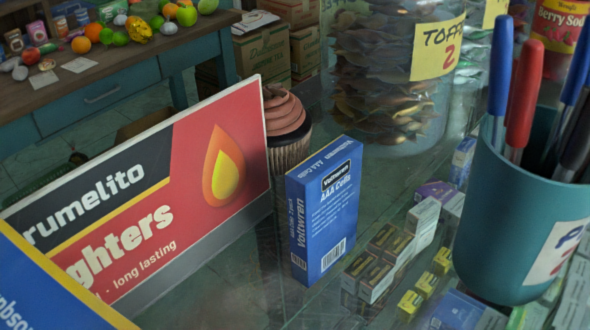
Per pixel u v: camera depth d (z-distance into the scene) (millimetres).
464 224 223
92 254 188
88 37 1431
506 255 197
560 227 174
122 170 185
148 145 191
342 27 314
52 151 2309
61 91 1192
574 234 179
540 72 148
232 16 1599
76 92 1273
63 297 93
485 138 189
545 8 395
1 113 1084
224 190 245
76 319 88
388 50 292
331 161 206
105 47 1428
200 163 222
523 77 150
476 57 419
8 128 1135
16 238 109
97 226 185
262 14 1911
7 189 2041
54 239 169
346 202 230
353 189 230
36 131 1211
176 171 211
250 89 229
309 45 2107
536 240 183
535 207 173
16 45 1418
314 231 216
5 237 109
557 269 200
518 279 203
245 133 240
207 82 2133
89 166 171
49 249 169
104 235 190
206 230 246
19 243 107
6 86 1237
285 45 2005
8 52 2377
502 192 183
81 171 169
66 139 2406
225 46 1667
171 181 211
